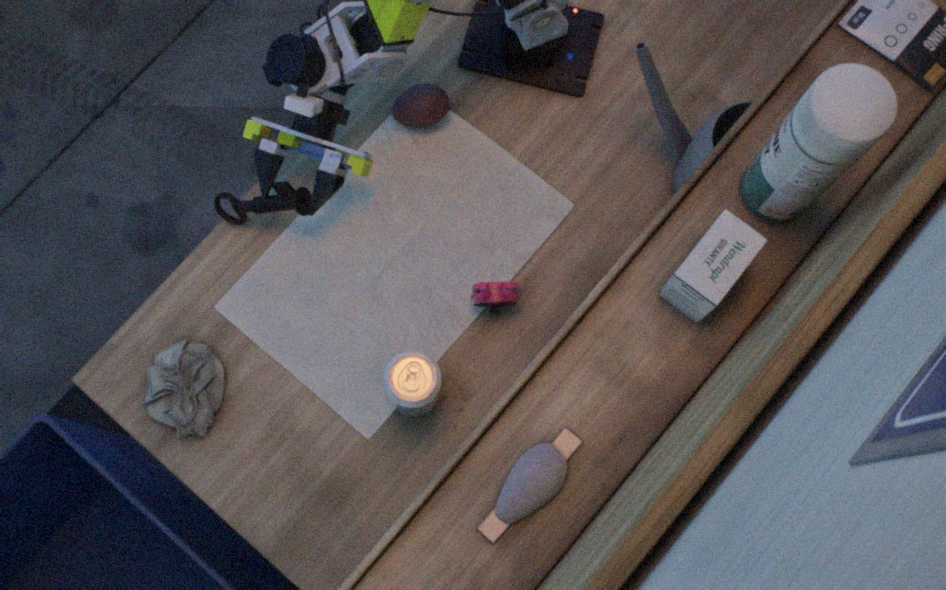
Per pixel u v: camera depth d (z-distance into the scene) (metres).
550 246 1.308
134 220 2.273
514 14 1.195
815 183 0.809
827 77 0.734
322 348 1.283
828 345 0.659
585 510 0.863
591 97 1.354
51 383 2.193
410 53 1.373
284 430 1.261
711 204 0.922
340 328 1.288
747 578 0.425
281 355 1.282
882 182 0.814
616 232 1.311
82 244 2.263
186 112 2.330
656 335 0.896
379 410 1.264
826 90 0.731
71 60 2.365
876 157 0.930
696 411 0.780
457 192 1.326
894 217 0.665
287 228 1.319
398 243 1.312
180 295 1.302
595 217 1.316
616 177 1.328
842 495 0.393
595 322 0.900
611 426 0.879
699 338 0.895
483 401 1.265
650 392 0.885
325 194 1.220
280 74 1.151
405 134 1.345
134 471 1.587
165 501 1.567
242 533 1.233
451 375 1.273
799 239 0.913
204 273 1.308
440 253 1.308
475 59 1.359
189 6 2.391
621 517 0.706
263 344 1.285
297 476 1.248
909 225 0.726
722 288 0.828
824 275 0.703
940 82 0.945
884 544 0.317
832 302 0.653
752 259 0.833
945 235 0.587
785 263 0.909
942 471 0.320
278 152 1.242
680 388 0.885
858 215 0.791
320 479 1.246
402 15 1.099
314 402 1.268
